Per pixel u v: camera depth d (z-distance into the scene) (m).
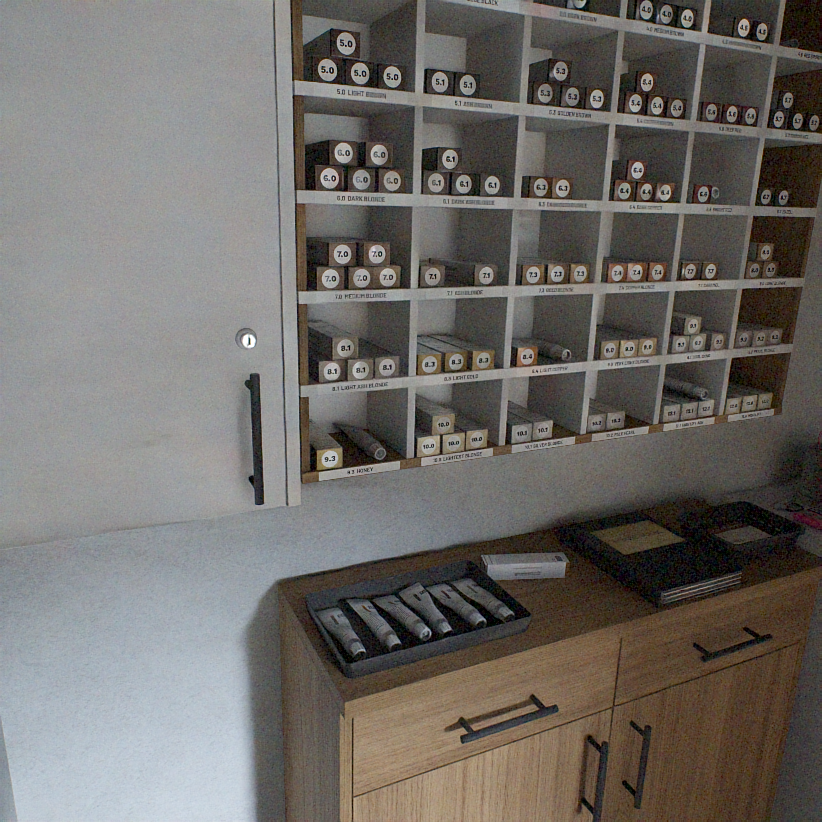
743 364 1.479
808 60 1.209
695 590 1.214
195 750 1.244
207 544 1.154
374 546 1.294
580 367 1.169
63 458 0.815
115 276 0.789
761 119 1.205
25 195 0.732
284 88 0.813
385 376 1.022
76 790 1.167
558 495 1.455
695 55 1.117
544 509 1.449
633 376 1.312
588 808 1.218
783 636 1.378
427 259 1.179
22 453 0.795
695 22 1.095
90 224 0.765
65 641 1.095
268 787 1.332
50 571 1.058
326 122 1.051
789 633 1.384
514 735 1.123
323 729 1.046
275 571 1.220
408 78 0.945
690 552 1.308
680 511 1.567
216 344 0.856
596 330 1.289
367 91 0.902
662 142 1.195
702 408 1.327
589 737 1.199
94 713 1.146
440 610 1.149
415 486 1.298
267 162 0.827
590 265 1.126
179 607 1.161
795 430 1.734
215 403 0.874
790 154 1.338
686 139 1.149
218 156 0.802
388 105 0.939
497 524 1.405
